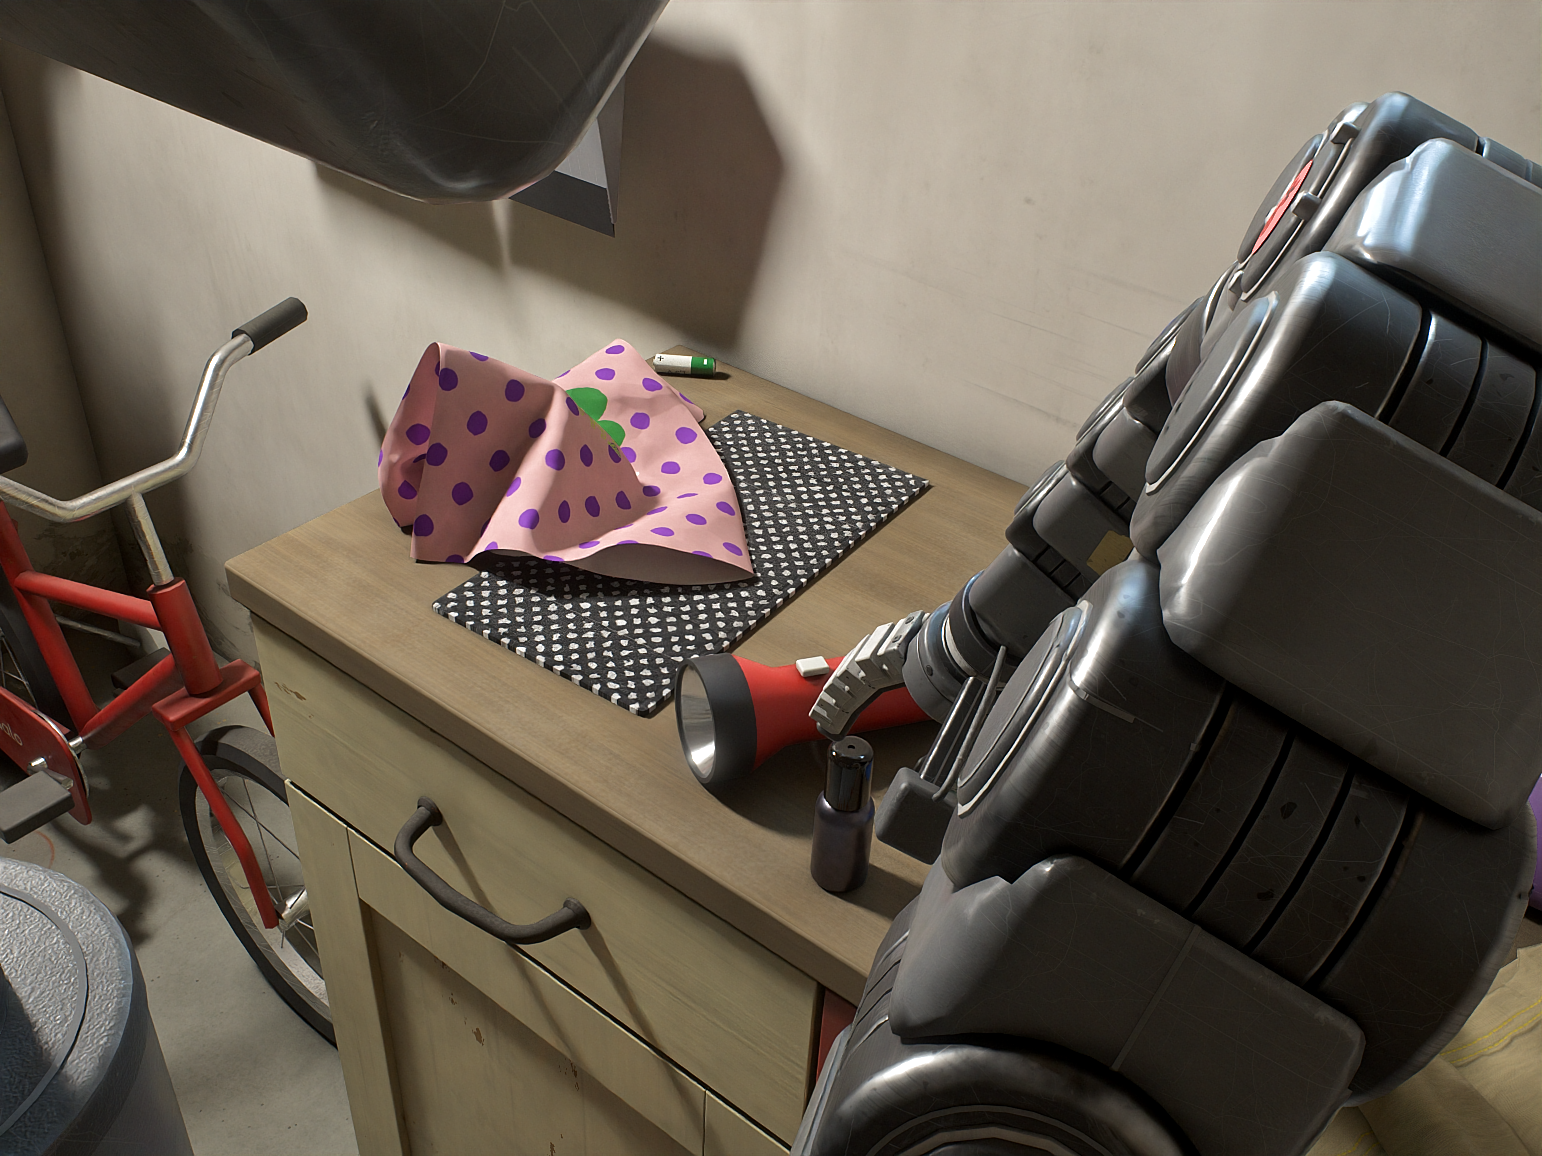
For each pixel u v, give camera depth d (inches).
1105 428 17.48
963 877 7.79
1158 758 7.15
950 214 39.45
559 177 44.56
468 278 53.90
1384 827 7.13
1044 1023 7.44
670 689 33.00
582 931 33.36
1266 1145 7.33
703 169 44.33
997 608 21.06
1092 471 18.01
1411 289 8.25
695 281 46.60
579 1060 36.40
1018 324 39.60
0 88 70.42
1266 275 9.68
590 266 49.41
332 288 59.85
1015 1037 7.58
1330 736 7.20
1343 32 31.21
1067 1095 7.33
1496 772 7.15
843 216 41.75
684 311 47.50
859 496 40.24
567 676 33.32
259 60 3.62
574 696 32.90
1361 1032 7.10
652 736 31.91
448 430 36.08
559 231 49.64
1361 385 7.57
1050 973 7.37
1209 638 7.25
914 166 39.51
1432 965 7.01
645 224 46.90
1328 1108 7.30
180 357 70.77
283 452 68.40
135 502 52.00
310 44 3.52
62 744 62.16
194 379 70.84
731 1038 31.22
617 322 49.78
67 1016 5.77
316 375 63.58
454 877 36.37
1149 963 7.24
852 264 42.30
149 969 64.94
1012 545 20.67
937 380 42.17
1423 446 7.47
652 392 41.90
